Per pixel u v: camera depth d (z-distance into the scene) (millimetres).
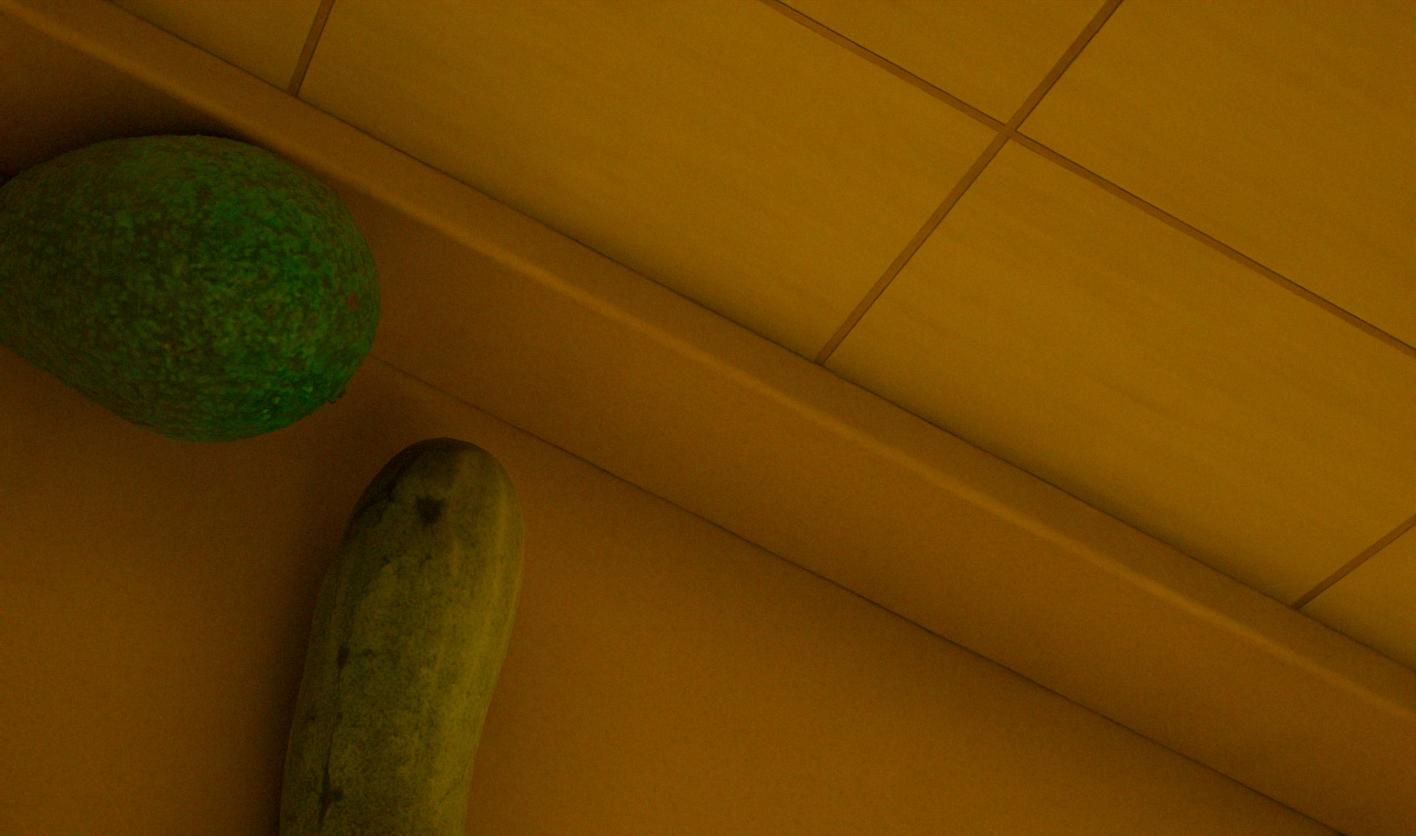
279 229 438
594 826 492
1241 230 461
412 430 532
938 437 525
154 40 486
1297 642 540
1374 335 475
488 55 478
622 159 492
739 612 545
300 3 480
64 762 446
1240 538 539
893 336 514
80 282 438
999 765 554
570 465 547
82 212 441
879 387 530
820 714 538
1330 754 563
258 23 488
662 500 554
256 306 434
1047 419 523
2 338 470
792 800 520
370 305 455
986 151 462
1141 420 515
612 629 525
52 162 464
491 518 472
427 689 444
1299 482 518
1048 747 564
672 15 455
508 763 492
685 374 511
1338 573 540
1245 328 483
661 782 507
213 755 461
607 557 536
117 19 485
